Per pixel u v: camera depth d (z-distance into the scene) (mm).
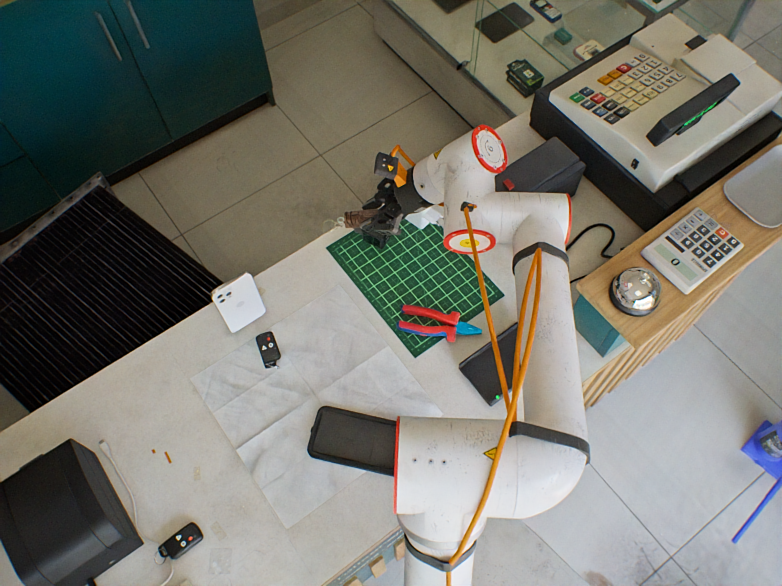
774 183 1230
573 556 1909
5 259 2158
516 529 1255
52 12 1854
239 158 2572
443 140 2602
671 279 1134
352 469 1152
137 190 2508
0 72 1888
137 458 1165
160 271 2119
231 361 1245
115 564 1087
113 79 2127
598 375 1507
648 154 1248
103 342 2012
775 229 1189
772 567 1890
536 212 986
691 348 2195
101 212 2226
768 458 1996
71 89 2062
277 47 2841
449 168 1039
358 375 1230
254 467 1155
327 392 1214
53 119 2100
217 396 1214
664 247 1153
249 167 2552
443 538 795
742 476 2005
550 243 956
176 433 1185
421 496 765
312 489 1137
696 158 1286
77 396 1218
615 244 1353
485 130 1039
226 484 1143
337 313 1288
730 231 1188
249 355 1250
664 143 1259
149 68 2178
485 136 1036
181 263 2134
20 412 2120
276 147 2594
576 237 1354
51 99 2046
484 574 1220
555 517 1958
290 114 2670
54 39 1914
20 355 1994
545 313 892
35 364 1982
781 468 1996
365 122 2647
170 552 1081
